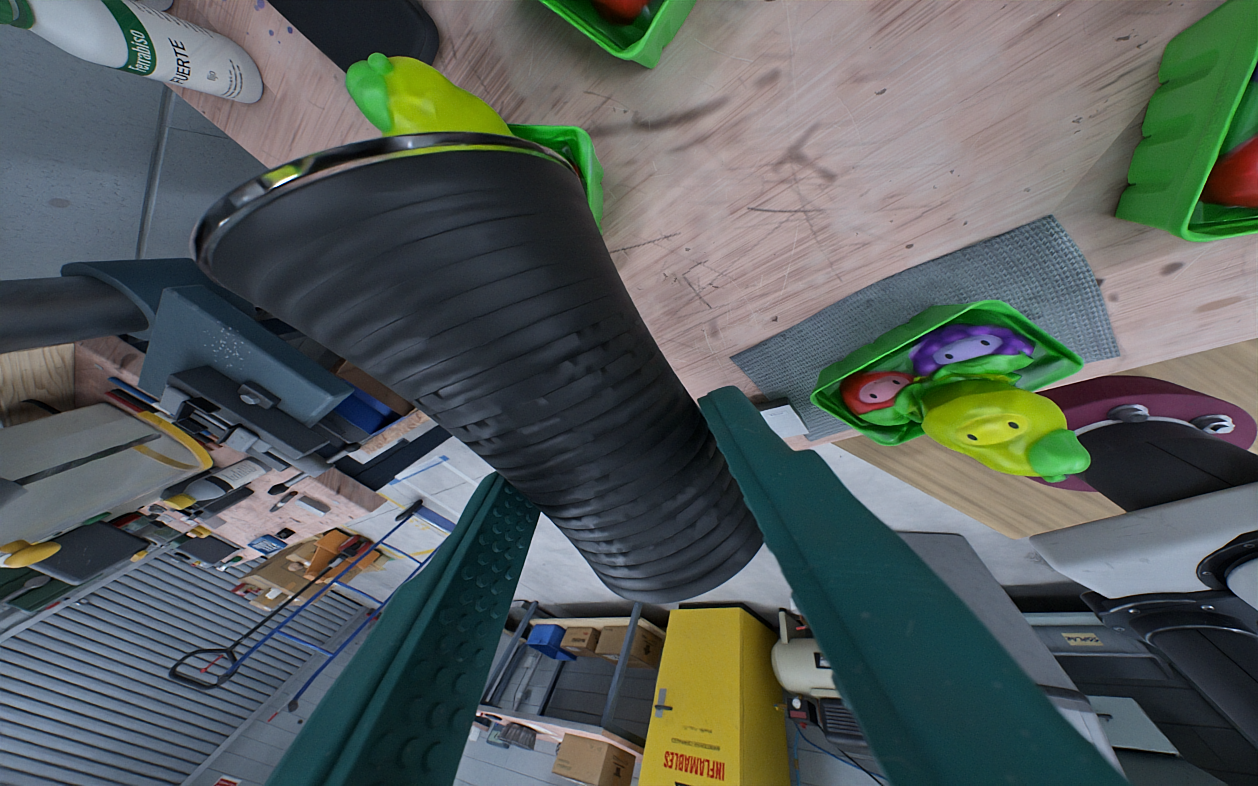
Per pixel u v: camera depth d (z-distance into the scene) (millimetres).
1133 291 188
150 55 182
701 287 240
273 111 234
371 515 2827
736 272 229
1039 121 159
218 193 489
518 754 2543
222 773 3424
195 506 705
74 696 3124
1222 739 1252
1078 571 260
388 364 56
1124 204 165
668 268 237
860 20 153
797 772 1712
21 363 556
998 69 153
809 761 1742
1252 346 296
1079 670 1434
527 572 2806
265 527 957
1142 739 1099
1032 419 149
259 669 3899
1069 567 263
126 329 387
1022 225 182
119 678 3310
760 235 213
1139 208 157
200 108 244
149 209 459
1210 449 264
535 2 173
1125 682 1465
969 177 176
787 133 181
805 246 211
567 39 179
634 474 68
